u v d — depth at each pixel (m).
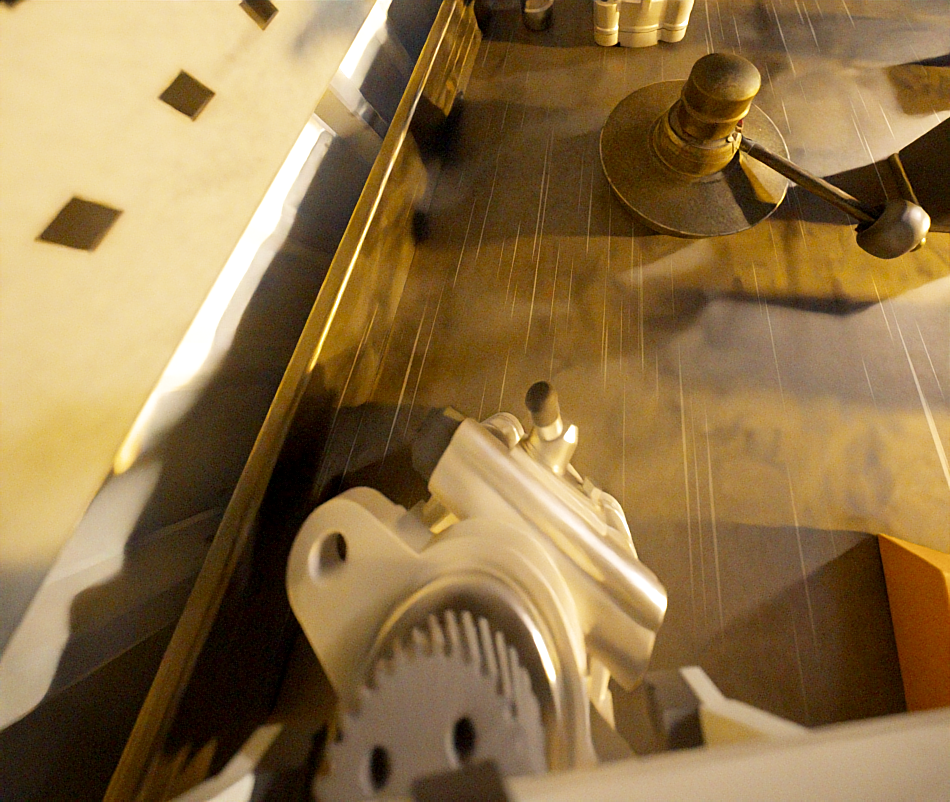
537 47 0.318
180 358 0.150
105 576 0.129
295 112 0.133
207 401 0.166
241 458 0.184
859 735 0.056
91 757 0.133
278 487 0.136
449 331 0.205
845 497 0.155
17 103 0.070
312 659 0.146
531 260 0.221
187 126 0.099
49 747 0.122
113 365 0.086
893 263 0.200
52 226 0.115
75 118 0.078
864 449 0.162
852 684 0.130
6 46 0.068
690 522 0.155
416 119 0.221
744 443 0.167
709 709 0.075
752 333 0.189
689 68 0.288
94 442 0.084
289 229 0.200
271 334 0.197
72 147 0.077
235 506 0.127
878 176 0.226
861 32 0.289
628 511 0.159
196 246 0.103
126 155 0.086
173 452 0.153
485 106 0.289
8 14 0.068
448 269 0.223
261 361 0.188
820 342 0.184
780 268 0.204
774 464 0.162
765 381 0.178
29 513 0.075
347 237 0.177
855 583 0.142
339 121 0.228
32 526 0.075
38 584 0.076
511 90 0.295
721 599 0.143
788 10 0.311
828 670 0.132
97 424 0.084
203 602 0.116
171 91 0.145
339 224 0.245
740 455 0.165
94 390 0.083
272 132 0.125
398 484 0.172
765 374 0.180
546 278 0.215
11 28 0.069
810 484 0.158
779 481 0.159
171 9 0.094
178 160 0.097
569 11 0.339
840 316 0.189
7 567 0.072
